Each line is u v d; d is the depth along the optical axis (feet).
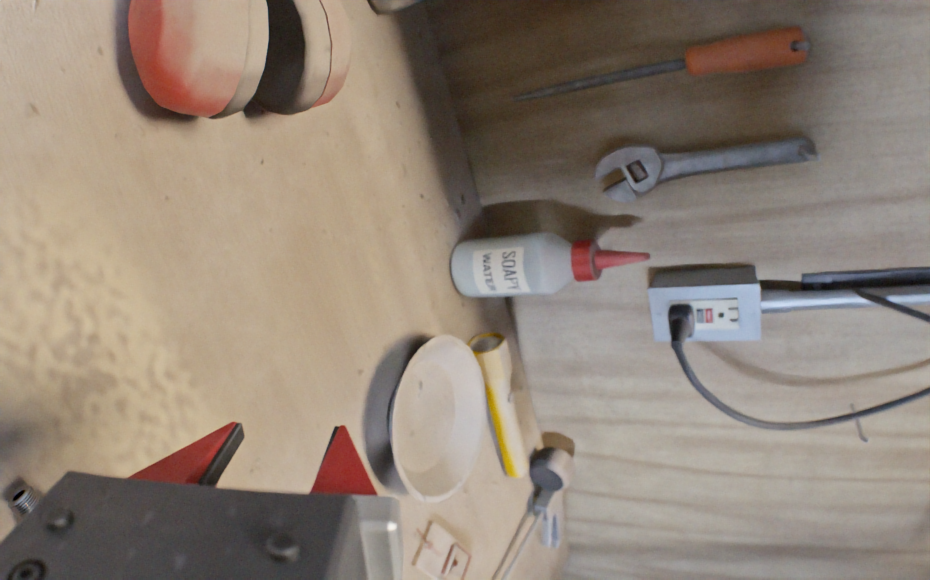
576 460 2.334
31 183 0.679
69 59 0.724
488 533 1.882
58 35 0.703
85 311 0.754
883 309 1.420
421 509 1.527
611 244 1.791
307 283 1.196
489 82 1.730
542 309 2.049
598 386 2.088
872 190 1.303
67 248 0.731
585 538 2.563
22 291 0.663
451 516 1.668
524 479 2.178
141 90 0.846
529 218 1.897
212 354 0.965
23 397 0.652
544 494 2.183
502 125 1.781
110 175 0.798
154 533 0.279
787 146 1.296
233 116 1.027
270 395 1.082
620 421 2.115
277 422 1.092
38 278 0.686
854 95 1.223
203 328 0.952
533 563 2.236
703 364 1.821
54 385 0.697
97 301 0.773
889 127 1.208
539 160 1.777
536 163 1.787
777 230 1.496
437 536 1.557
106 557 0.254
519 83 1.684
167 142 0.895
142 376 0.833
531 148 1.771
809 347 1.597
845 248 1.411
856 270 1.419
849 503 1.754
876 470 1.642
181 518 0.294
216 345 0.975
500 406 1.837
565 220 1.833
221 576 0.253
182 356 0.908
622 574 2.569
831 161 1.331
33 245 0.682
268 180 1.107
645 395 2.000
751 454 1.883
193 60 0.715
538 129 1.728
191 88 0.742
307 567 0.266
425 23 1.683
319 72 0.922
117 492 0.310
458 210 1.809
